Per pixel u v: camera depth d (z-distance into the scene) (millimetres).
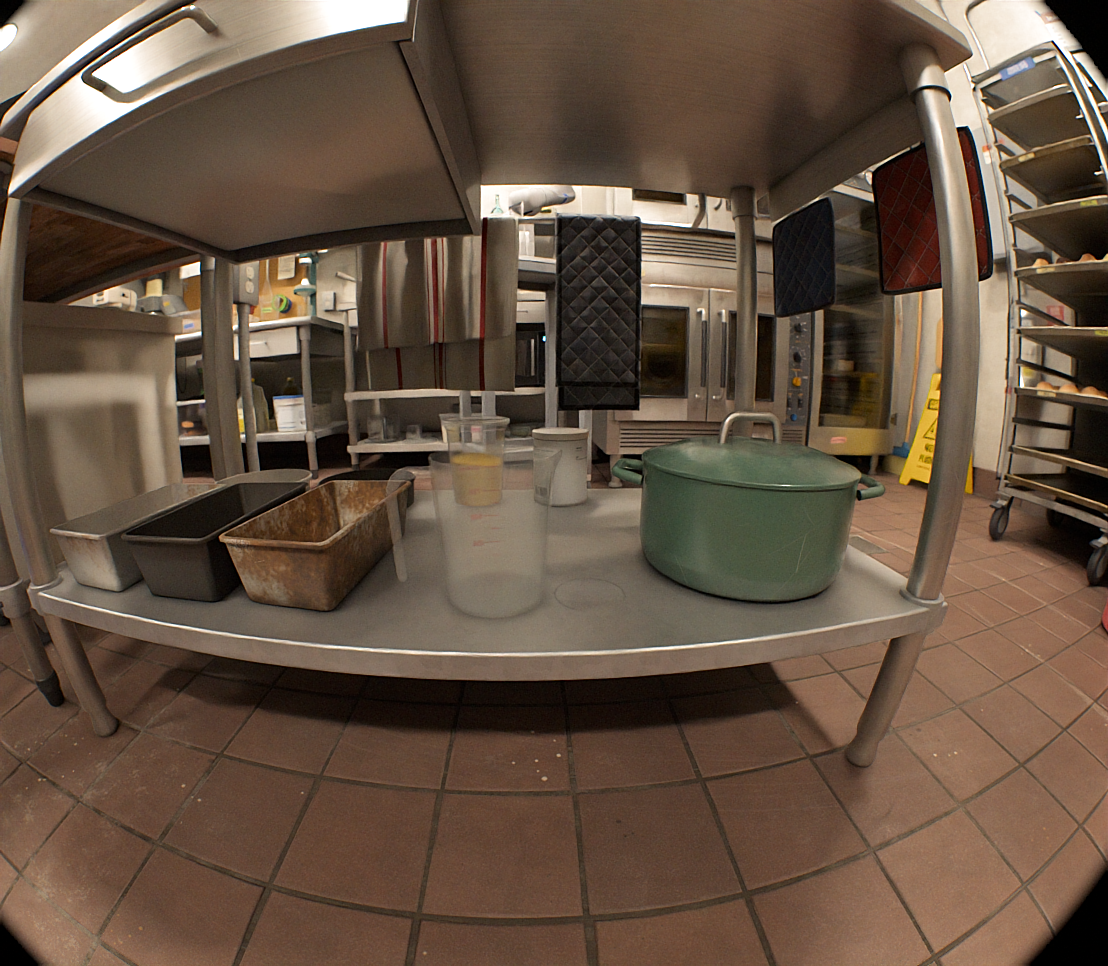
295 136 346
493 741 511
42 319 500
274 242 697
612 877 317
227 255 666
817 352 1850
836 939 197
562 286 821
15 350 283
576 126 533
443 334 832
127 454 801
